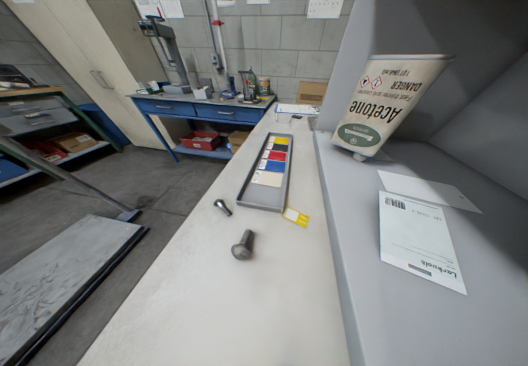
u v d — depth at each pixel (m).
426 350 0.102
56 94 1.342
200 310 0.135
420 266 0.143
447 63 0.164
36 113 1.253
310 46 1.142
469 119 0.322
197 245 0.183
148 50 1.318
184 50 1.336
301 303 0.141
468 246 0.165
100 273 0.806
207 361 0.112
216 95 1.293
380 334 0.108
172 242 0.185
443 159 0.329
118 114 1.608
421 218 0.171
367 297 0.125
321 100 1.098
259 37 1.161
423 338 0.107
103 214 1.168
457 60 0.280
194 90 1.073
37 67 1.553
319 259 0.174
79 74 1.318
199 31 1.208
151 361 0.111
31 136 1.586
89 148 1.665
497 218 0.199
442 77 0.303
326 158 0.315
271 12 1.043
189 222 0.209
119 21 1.082
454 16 0.242
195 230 0.199
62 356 0.608
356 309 0.119
